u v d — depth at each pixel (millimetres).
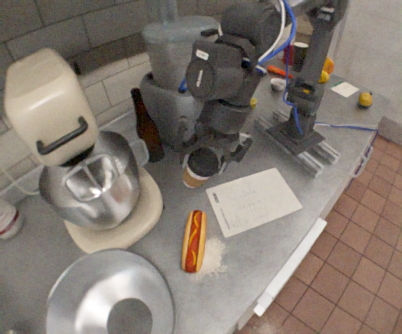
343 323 1099
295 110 610
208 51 244
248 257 471
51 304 274
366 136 789
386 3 1515
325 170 658
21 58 314
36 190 528
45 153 224
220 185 597
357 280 1276
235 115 339
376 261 1362
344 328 1079
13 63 298
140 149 670
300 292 1224
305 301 1188
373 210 1645
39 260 399
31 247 415
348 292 1224
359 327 1079
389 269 1322
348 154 714
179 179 601
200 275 435
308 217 547
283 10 282
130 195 398
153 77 550
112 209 363
